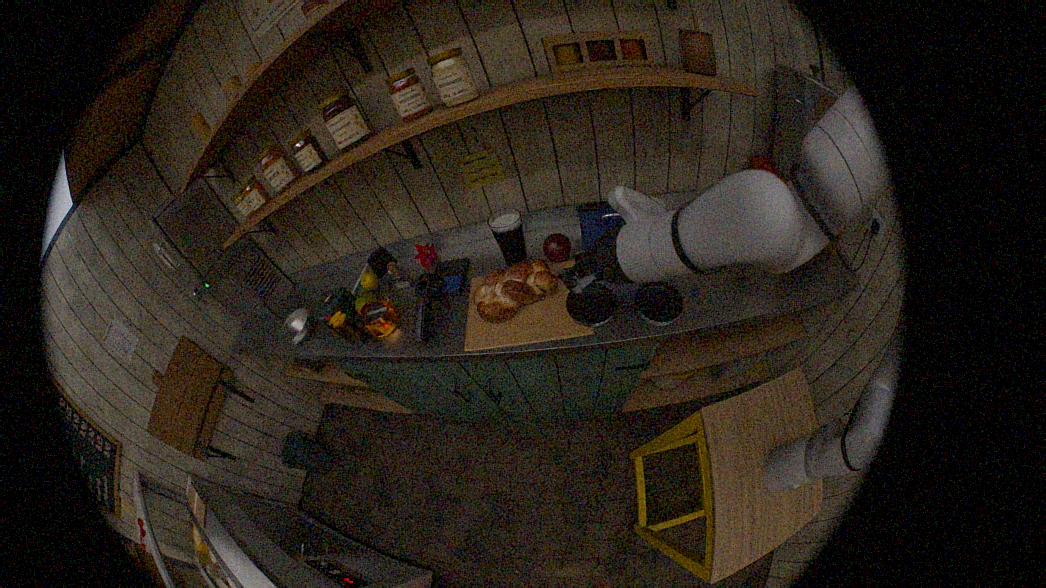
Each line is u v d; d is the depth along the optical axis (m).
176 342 0.759
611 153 0.583
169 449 0.527
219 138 0.444
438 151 0.651
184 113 0.429
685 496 0.698
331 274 1.107
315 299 1.027
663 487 0.781
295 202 0.811
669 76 0.268
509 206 0.766
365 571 0.607
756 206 0.098
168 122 0.425
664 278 0.236
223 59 0.335
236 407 1.039
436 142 0.630
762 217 0.095
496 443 1.228
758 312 0.377
